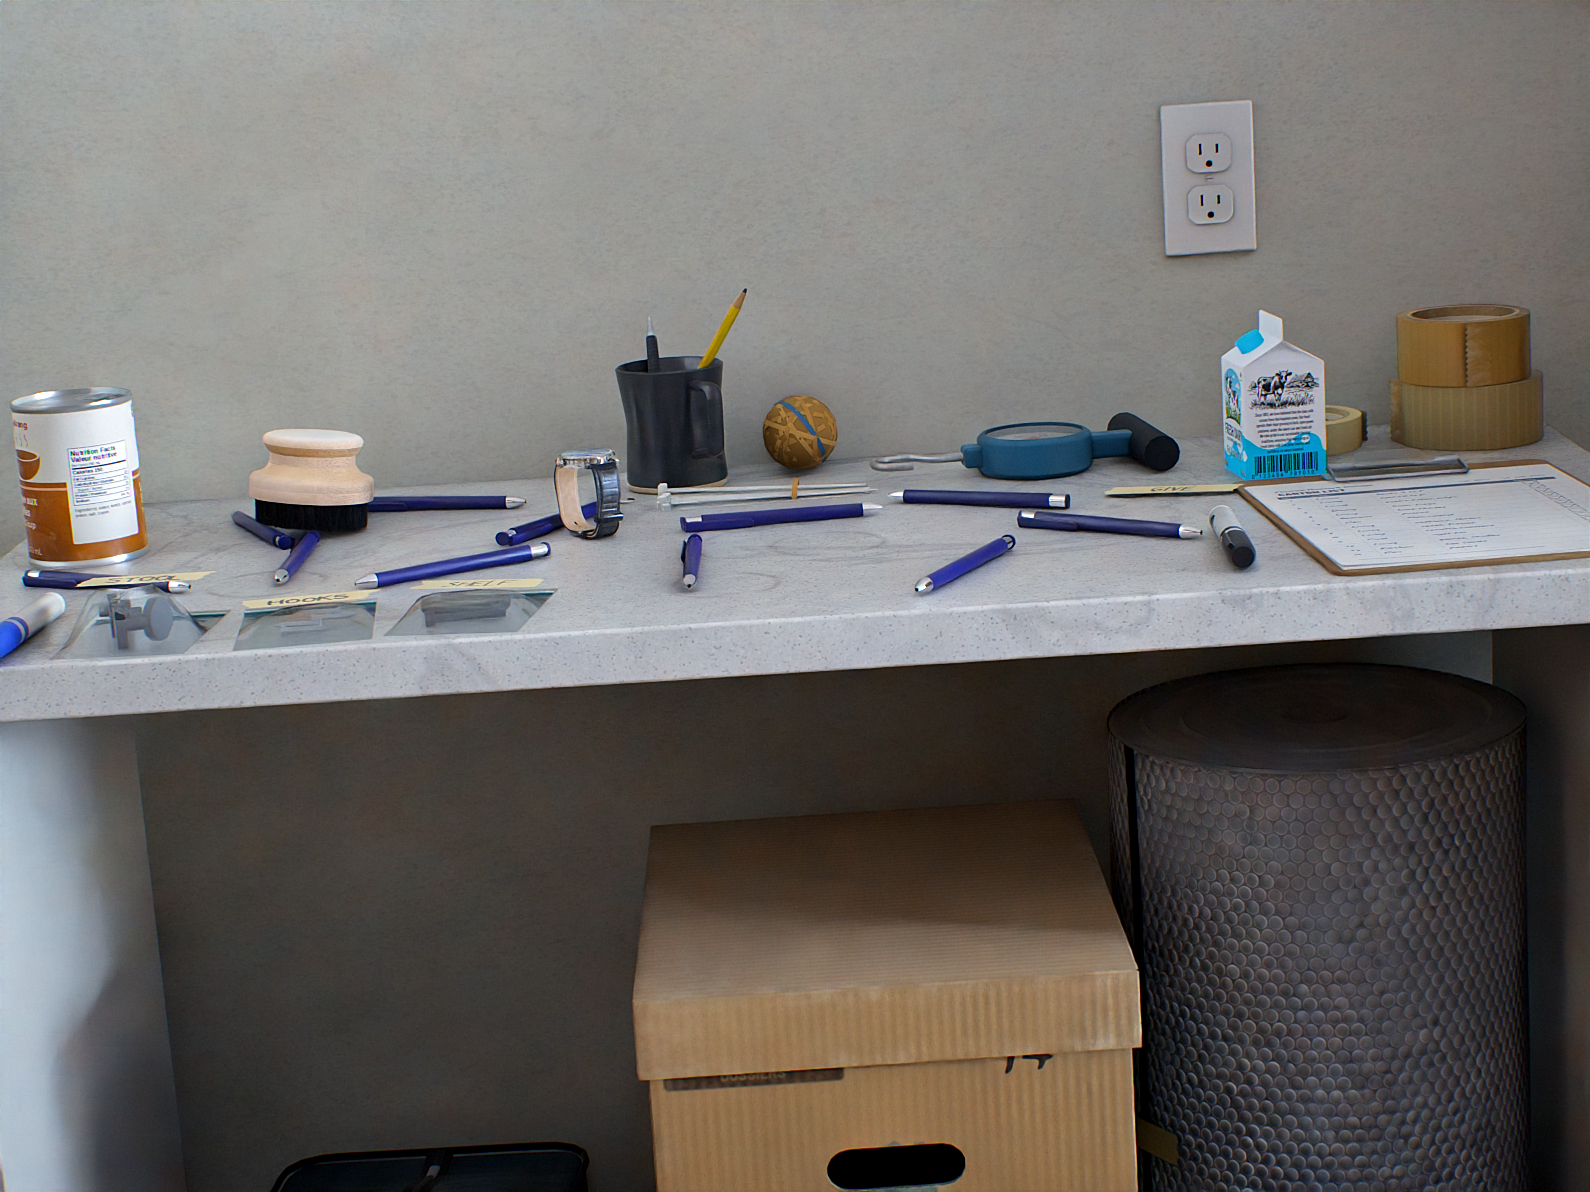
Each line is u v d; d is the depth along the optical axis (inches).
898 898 85.20
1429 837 84.35
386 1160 97.63
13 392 94.53
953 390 94.49
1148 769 86.74
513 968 98.63
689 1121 79.37
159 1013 96.62
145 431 94.79
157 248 93.55
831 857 89.24
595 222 93.36
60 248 93.55
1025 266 93.65
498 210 93.29
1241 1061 86.32
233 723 96.84
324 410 94.65
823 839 91.04
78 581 82.69
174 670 74.16
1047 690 96.58
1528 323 89.58
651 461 90.67
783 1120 79.40
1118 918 82.43
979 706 96.70
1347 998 84.98
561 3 91.93
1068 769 97.15
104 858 90.80
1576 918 85.88
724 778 97.22
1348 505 81.89
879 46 92.20
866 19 92.02
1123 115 92.64
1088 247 93.52
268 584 81.79
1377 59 92.26
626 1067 99.37
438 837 97.66
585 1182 95.79
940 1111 79.44
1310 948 84.75
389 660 74.10
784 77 92.40
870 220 93.34
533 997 98.84
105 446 85.27
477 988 98.78
